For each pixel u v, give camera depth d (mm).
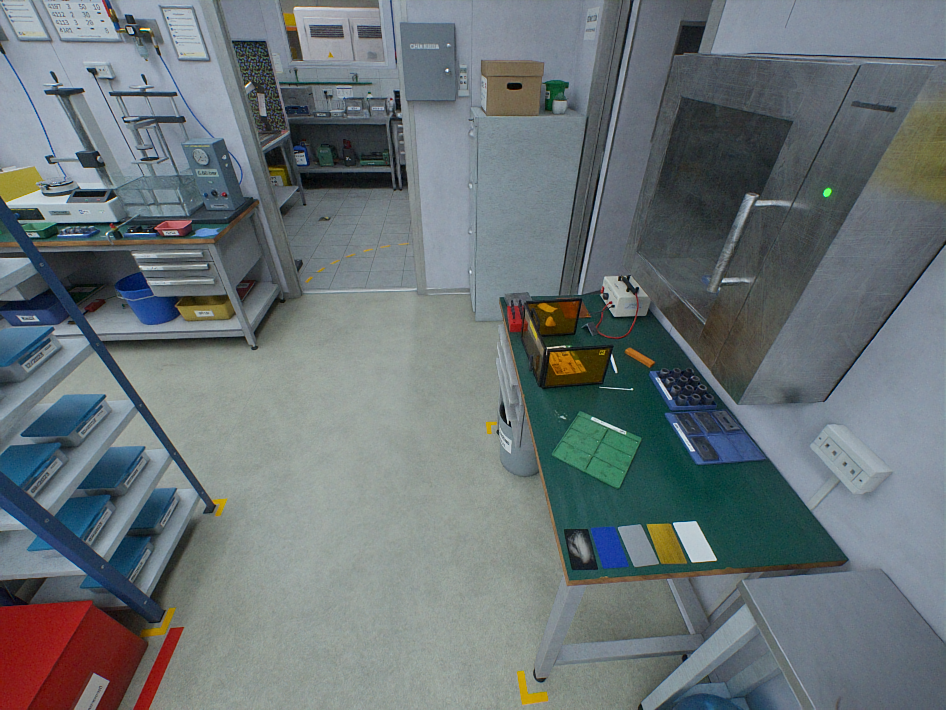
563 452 1035
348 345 2732
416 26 2179
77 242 2150
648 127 2280
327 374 2492
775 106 742
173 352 2652
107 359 1246
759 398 860
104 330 2548
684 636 1234
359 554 1619
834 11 827
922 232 643
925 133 550
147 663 1330
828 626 689
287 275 3102
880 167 574
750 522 891
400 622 1431
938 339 672
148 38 2194
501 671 1322
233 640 1383
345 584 1529
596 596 1505
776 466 1017
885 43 735
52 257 2523
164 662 1332
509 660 1346
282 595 1497
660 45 2035
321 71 5222
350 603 1478
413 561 1600
